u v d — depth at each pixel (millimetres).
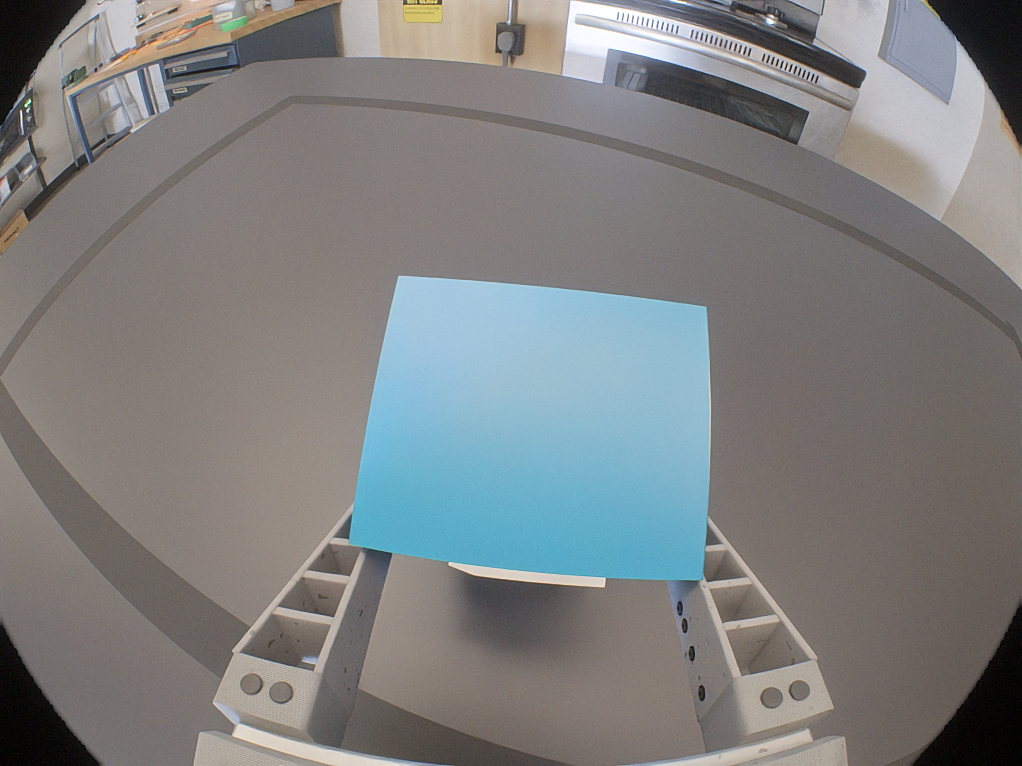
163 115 612
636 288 338
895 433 268
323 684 65
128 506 209
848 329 332
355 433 253
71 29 1402
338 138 482
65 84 1378
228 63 1320
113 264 342
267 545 209
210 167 451
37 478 205
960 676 140
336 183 415
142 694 145
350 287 324
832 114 814
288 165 442
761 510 234
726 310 331
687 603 91
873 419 276
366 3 1633
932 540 214
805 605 198
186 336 290
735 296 342
